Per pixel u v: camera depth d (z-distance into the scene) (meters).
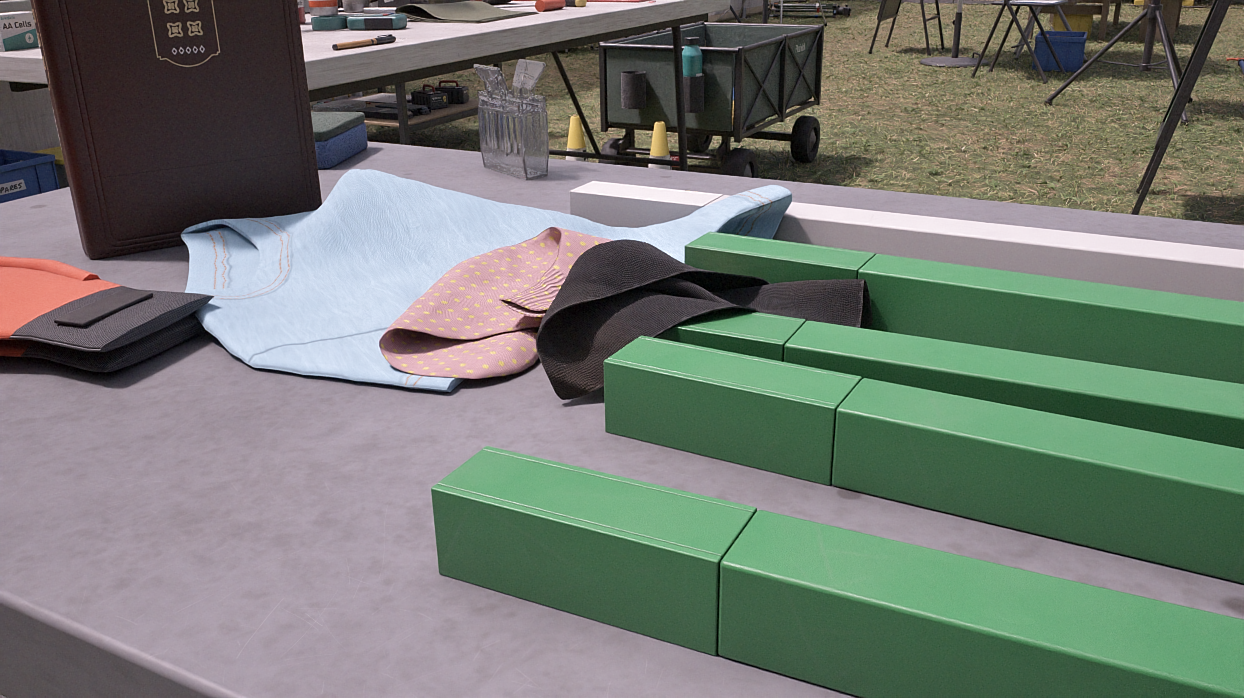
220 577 0.318
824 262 0.500
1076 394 0.360
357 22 2.061
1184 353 0.430
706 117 3.600
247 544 0.335
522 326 0.482
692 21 2.925
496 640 0.287
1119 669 0.228
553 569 0.295
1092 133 4.795
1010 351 0.393
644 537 0.279
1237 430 0.341
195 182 0.650
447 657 0.281
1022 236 0.535
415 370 0.448
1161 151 3.234
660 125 3.426
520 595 0.304
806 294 0.487
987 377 0.373
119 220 0.633
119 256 0.639
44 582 0.317
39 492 0.368
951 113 5.338
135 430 0.413
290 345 0.480
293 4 0.650
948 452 0.335
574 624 0.293
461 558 0.310
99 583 0.316
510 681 0.271
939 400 0.354
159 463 0.387
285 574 0.318
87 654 0.296
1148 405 0.351
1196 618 0.241
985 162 4.261
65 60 0.591
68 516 0.353
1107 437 0.327
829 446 0.356
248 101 0.652
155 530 0.343
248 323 0.505
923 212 0.698
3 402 0.441
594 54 7.980
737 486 0.363
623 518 0.288
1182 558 0.309
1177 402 0.349
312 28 2.086
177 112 0.632
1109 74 6.590
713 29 4.388
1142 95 5.794
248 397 0.441
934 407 0.349
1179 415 0.347
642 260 0.448
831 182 3.982
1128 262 0.507
